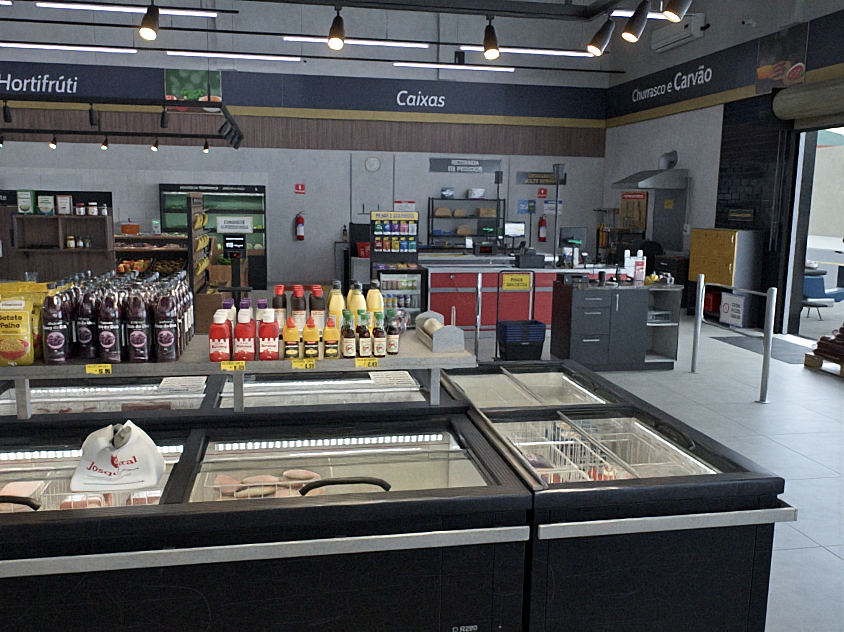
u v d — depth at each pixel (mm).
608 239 15023
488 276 9278
